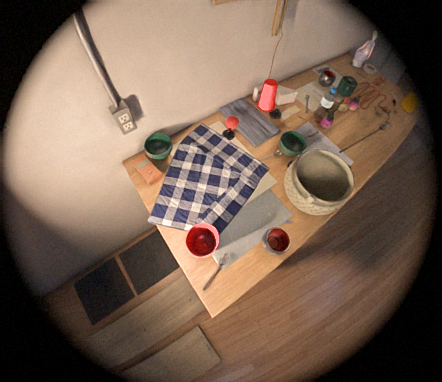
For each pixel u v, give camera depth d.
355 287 1.382
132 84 0.611
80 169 0.729
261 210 0.739
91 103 0.570
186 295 1.340
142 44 0.531
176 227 0.705
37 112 0.477
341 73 1.176
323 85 1.071
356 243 1.544
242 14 0.638
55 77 0.447
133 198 1.113
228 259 0.645
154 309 1.290
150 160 0.807
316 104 1.018
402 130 0.958
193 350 1.162
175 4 0.493
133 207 1.186
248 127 0.927
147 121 0.767
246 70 0.881
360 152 0.876
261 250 0.672
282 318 1.299
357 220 1.638
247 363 1.164
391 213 1.665
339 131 0.933
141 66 0.583
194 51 0.653
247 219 0.723
